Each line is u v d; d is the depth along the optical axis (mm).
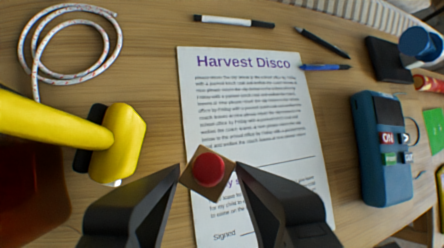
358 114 284
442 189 431
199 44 246
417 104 385
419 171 336
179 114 218
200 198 203
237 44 263
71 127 83
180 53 233
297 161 249
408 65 351
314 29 322
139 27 226
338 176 266
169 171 113
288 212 67
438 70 1423
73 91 188
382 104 272
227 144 225
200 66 237
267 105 254
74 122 86
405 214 298
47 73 179
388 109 275
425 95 523
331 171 264
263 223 98
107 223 59
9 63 170
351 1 411
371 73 347
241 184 127
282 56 282
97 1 217
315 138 266
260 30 282
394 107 282
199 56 240
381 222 275
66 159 173
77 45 199
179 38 239
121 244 57
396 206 293
